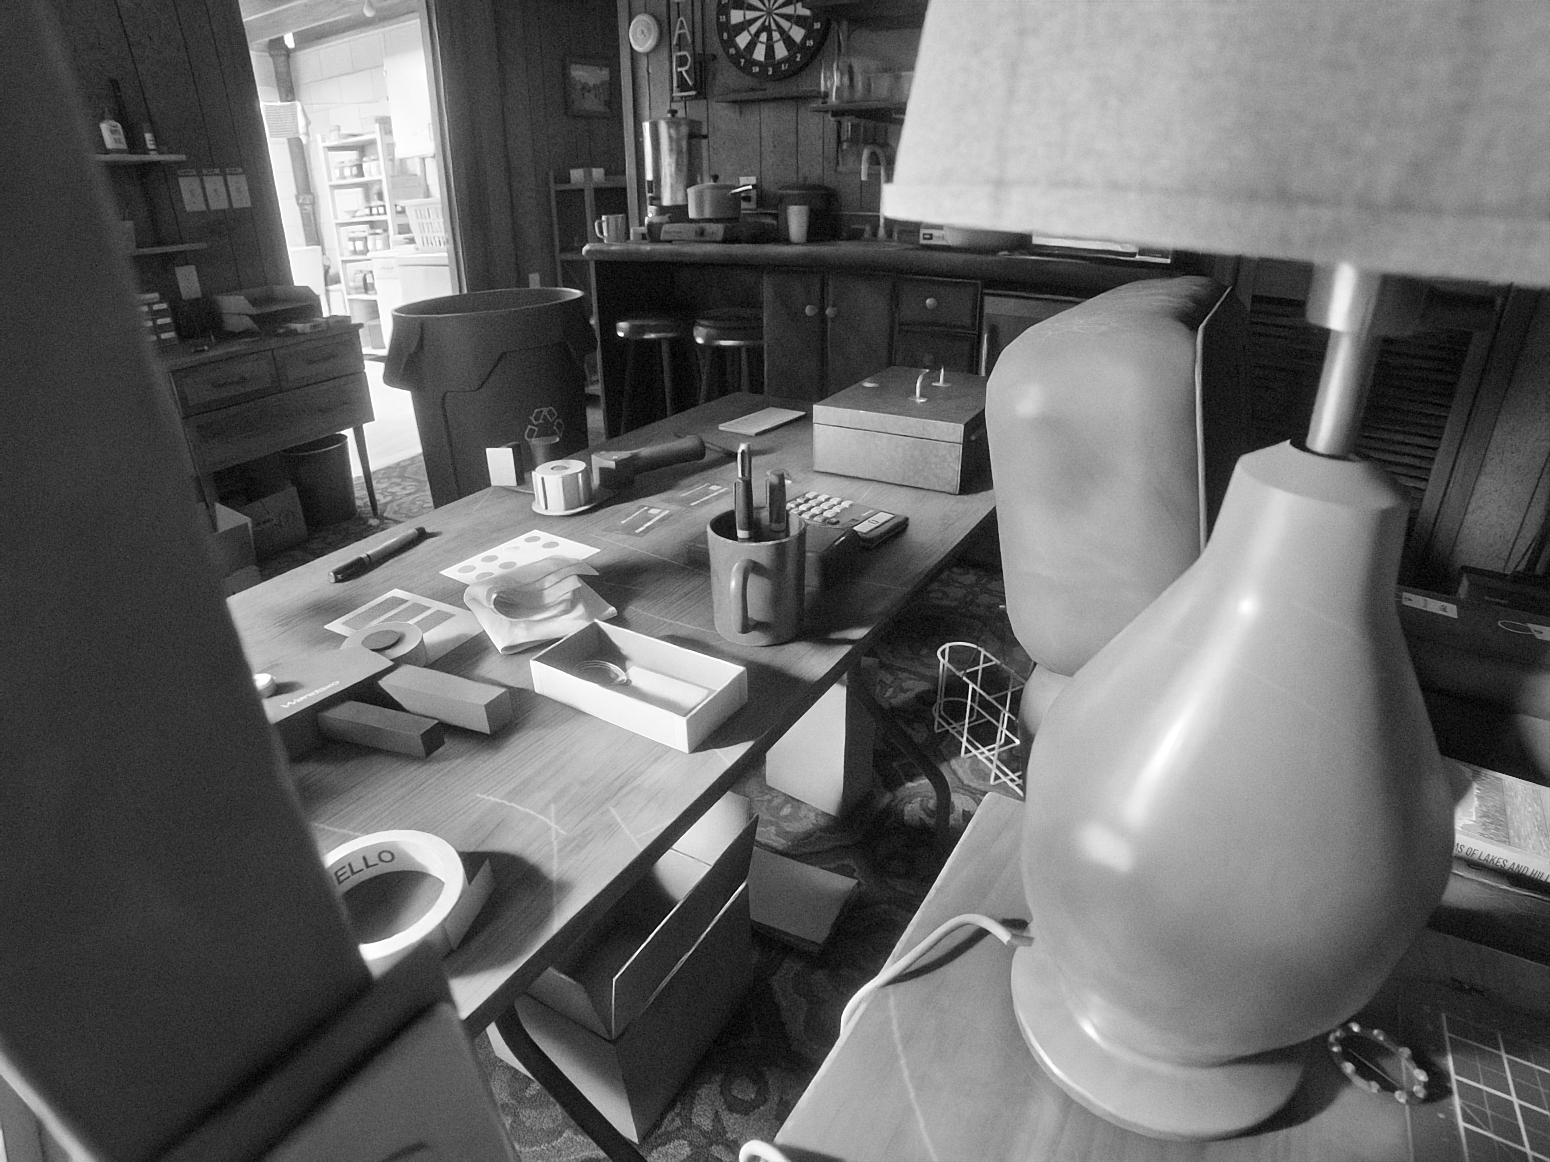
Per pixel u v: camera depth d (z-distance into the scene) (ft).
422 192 17.096
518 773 1.802
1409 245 0.382
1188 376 1.867
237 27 8.326
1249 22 0.409
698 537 2.801
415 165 17.091
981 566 8.444
